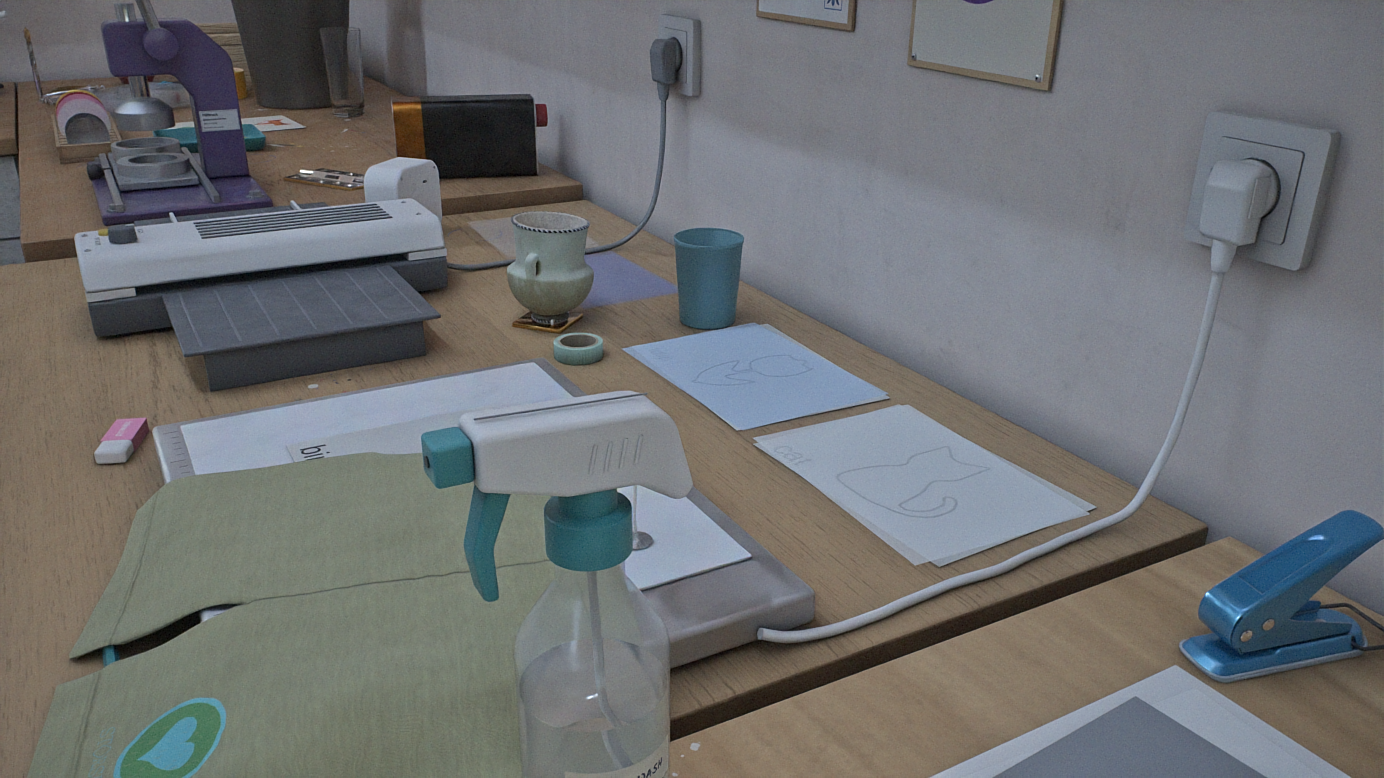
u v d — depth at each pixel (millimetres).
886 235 1002
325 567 613
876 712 558
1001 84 845
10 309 1089
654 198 1307
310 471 715
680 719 556
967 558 694
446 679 525
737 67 1166
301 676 522
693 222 1315
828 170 1060
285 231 1077
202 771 484
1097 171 782
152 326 1029
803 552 697
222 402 894
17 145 1788
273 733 490
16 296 1125
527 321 1067
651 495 703
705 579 620
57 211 1358
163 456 749
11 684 568
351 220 1112
